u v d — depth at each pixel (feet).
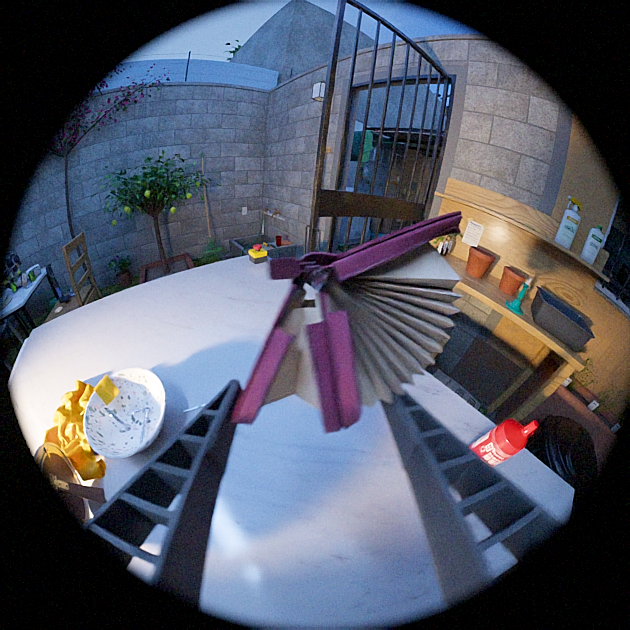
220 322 1.952
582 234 1.658
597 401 1.587
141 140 4.345
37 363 0.912
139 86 2.855
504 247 2.928
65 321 1.481
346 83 3.762
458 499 0.832
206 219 8.055
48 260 3.633
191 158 6.106
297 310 0.245
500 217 2.473
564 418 1.696
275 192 8.235
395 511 0.822
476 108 2.141
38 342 1.088
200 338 1.741
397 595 0.399
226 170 7.356
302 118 5.477
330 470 1.026
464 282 2.651
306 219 7.269
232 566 0.497
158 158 5.228
